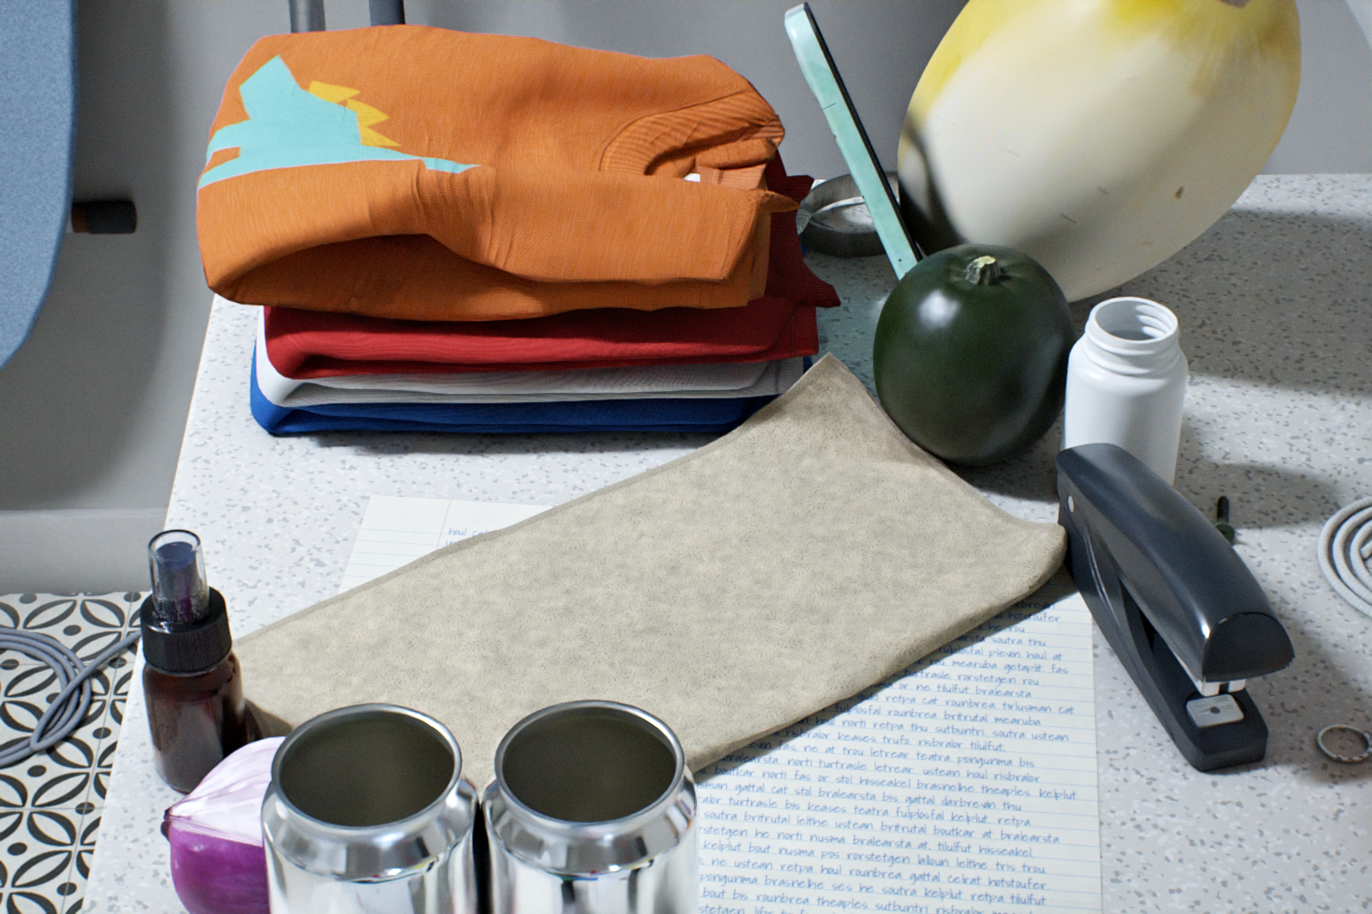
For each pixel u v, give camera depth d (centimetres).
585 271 110.5
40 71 215.2
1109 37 108.9
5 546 251.9
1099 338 106.6
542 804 84.7
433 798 84.4
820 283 117.3
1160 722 99.9
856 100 229.4
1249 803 96.6
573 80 118.8
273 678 101.3
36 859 225.4
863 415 112.9
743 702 100.1
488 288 112.0
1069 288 118.6
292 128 117.0
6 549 252.1
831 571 107.0
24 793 232.1
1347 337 122.4
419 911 79.2
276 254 109.9
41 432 246.4
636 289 112.1
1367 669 102.8
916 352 108.9
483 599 105.4
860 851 94.4
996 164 113.7
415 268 112.6
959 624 103.6
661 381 113.5
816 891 92.8
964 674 102.5
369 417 115.3
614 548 108.2
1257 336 122.4
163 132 229.2
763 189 117.0
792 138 231.3
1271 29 110.2
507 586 106.1
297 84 119.0
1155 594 98.1
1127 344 105.9
